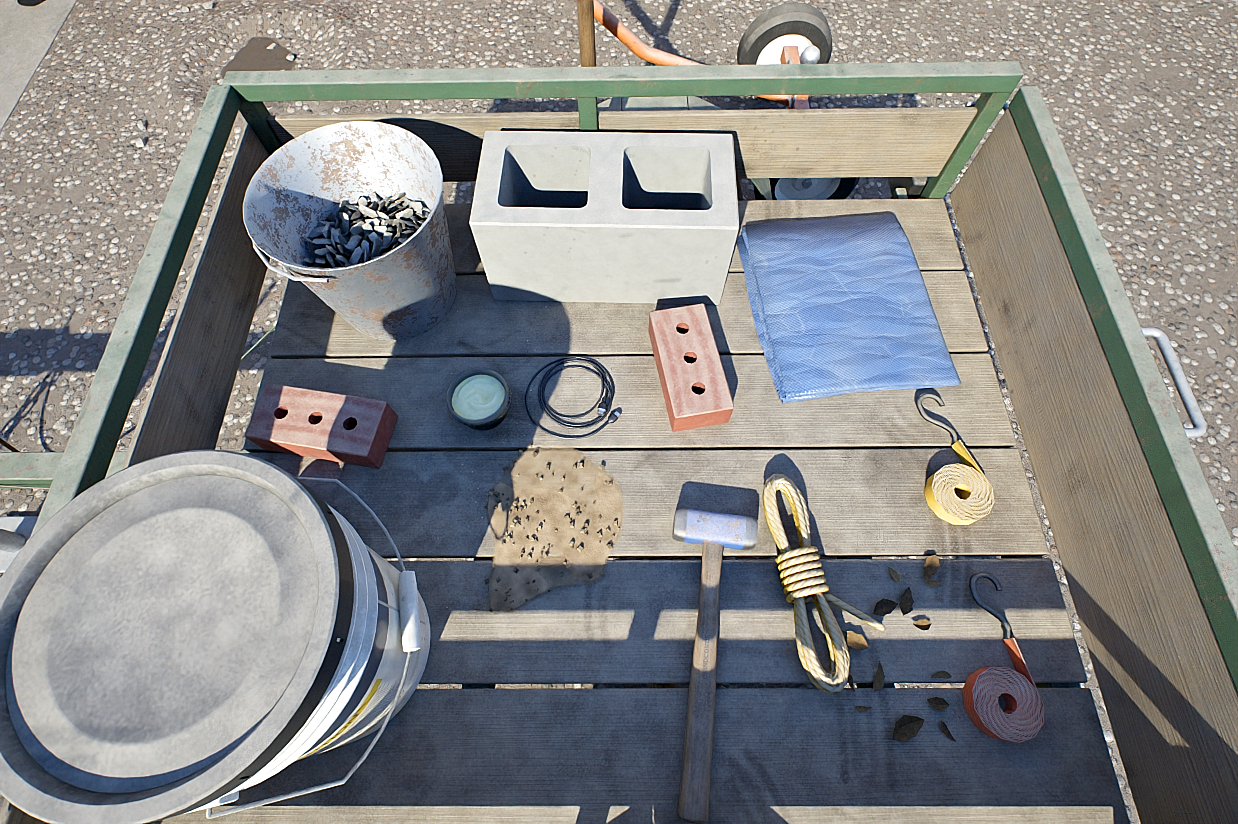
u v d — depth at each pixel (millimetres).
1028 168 924
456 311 1059
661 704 798
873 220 1108
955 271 1081
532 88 944
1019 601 846
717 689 805
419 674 795
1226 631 624
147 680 485
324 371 1012
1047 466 887
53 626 501
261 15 2010
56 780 455
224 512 540
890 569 862
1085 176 1728
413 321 991
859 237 1088
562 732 786
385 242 975
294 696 468
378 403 923
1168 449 689
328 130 914
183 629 501
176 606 508
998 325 999
